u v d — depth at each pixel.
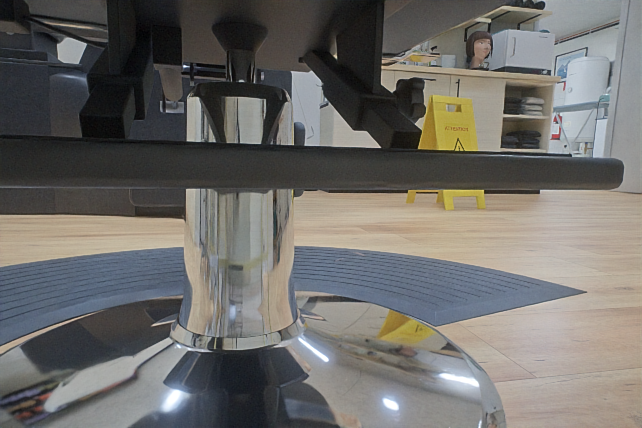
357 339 0.520
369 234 1.481
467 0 0.427
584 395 0.494
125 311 0.629
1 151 0.191
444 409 0.408
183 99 1.662
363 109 0.380
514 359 0.576
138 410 0.372
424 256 1.168
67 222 1.568
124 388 0.402
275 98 0.438
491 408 0.428
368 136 3.096
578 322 0.718
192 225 0.449
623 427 0.438
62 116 1.695
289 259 0.477
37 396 0.404
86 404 0.384
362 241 1.354
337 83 0.426
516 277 0.944
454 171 0.256
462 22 0.498
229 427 0.353
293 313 0.486
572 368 0.557
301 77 3.320
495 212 2.217
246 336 0.442
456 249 1.271
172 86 0.541
